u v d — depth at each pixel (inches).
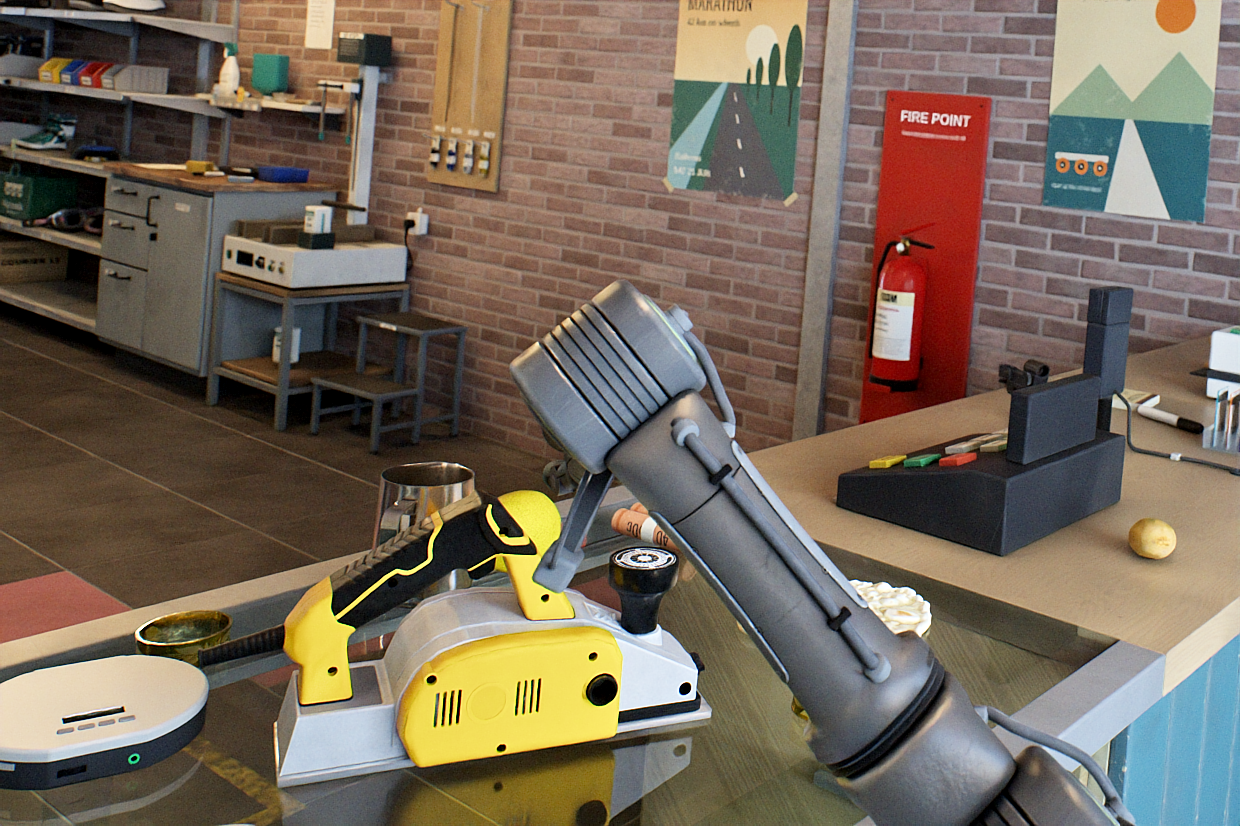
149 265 212.99
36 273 264.73
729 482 23.92
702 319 173.42
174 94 242.09
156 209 212.34
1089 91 142.11
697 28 175.66
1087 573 52.26
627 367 24.16
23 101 292.34
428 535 33.90
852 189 160.16
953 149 151.20
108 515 150.82
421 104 209.73
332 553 145.12
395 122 213.47
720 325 171.59
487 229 199.31
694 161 175.10
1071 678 42.03
